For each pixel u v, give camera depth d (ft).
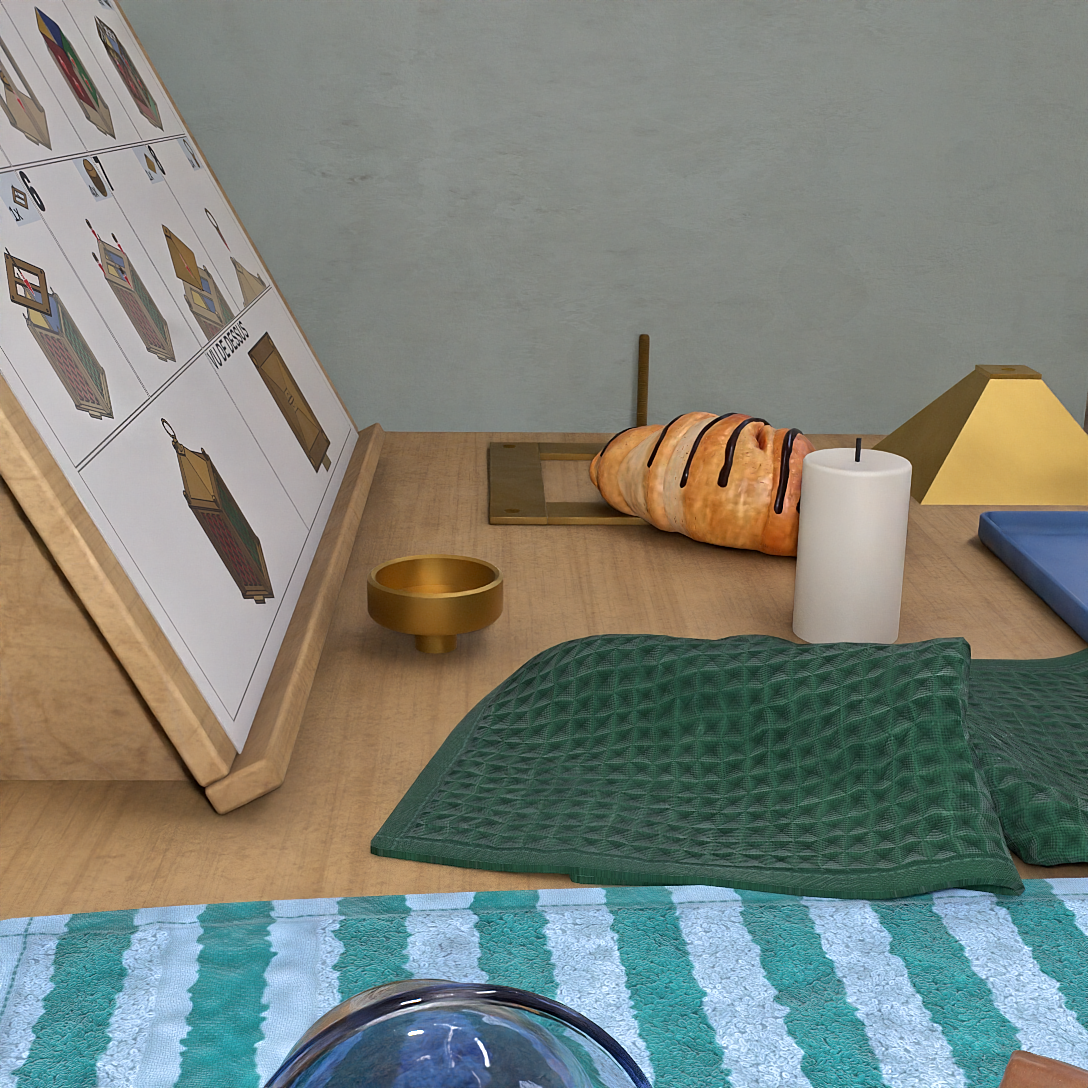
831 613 1.932
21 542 1.480
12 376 1.397
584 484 2.709
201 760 1.440
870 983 1.198
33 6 2.077
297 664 1.679
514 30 2.966
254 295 2.538
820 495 1.906
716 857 1.381
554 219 3.071
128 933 1.254
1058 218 3.100
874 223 3.092
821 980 1.202
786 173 3.059
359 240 3.071
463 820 1.463
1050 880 1.357
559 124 3.019
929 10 2.979
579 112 3.014
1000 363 3.181
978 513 2.561
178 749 1.437
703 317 3.136
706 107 3.019
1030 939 1.262
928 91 3.022
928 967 1.221
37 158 1.775
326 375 2.805
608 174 3.049
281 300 2.730
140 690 1.420
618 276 3.107
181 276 2.145
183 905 1.322
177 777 1.555
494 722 1.658
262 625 1.747
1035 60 3.011
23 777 1.550
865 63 3.004
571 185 3.053
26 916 1.300
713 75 3.002
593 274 3.104
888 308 3.142
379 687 1.800
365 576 2.197
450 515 2.507
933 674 1.441
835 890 1.315
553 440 3.034
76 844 1.423
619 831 1.428
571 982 1.195
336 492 2.421
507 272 3.098
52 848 1.415
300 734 1.669
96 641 1.511
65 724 1.535
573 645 1.685
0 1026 1.125
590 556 2.303
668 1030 1.136
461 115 3.009
